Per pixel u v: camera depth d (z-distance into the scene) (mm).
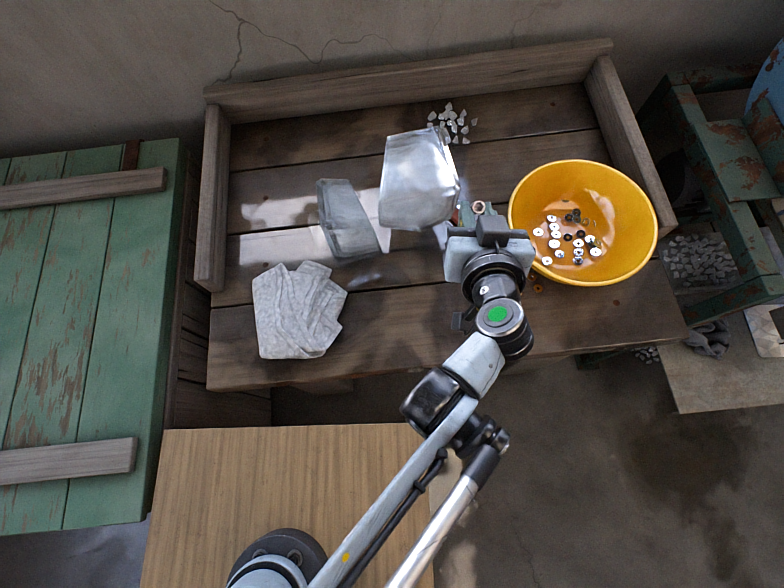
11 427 725
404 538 621
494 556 1245
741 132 802
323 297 730
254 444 682
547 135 861
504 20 826
